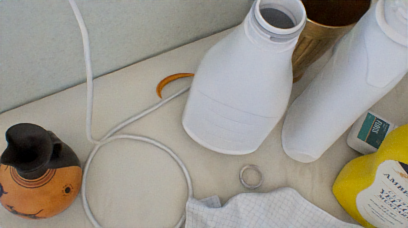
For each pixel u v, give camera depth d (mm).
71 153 444
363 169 458
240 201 459
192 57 549
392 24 337
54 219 456
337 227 471
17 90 474
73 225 456
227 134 459
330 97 413
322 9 511
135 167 488
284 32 330
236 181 498
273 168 510
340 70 394
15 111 492
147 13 467
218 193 490
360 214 482
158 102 520
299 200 487
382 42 349
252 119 422
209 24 548
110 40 477
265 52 348
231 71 375
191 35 550
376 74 359
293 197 479
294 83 556
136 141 499
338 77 396
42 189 415
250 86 376
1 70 433
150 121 510
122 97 516
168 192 483
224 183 495
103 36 465
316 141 463
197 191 488
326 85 421
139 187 480
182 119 488
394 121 556
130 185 480
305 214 486
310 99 458
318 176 514
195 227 452
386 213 456
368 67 359
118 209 468
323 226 476
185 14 503
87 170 479
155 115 514
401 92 573
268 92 382
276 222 467
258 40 345
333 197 507
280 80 378
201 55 552
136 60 538
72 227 455
